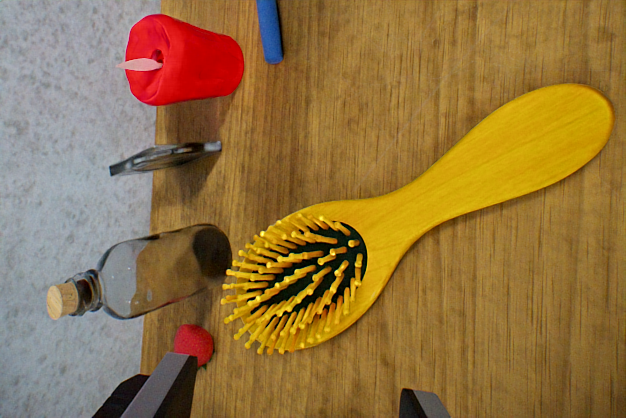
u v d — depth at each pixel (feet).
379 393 0.827
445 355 0.760
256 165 1.004
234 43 1.026
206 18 1.105
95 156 1.119
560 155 0.637
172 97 0.905
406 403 0.365
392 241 0.776
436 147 0.770
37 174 1.027
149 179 1.229
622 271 0.629
